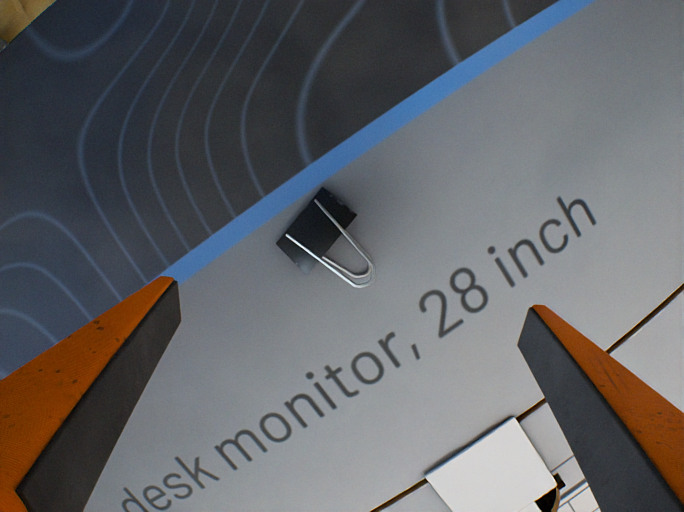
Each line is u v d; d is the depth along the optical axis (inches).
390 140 5.68
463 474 6.16
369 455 6.16
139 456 6.06
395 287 5.89
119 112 5.52
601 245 5.92
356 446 6.13
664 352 6.16
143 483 6.12
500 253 5.89
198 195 5.68
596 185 5.83
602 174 5.81
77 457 2.28
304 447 6.11
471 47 5.57
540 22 5.55
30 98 5.44
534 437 6.22
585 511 6.45
